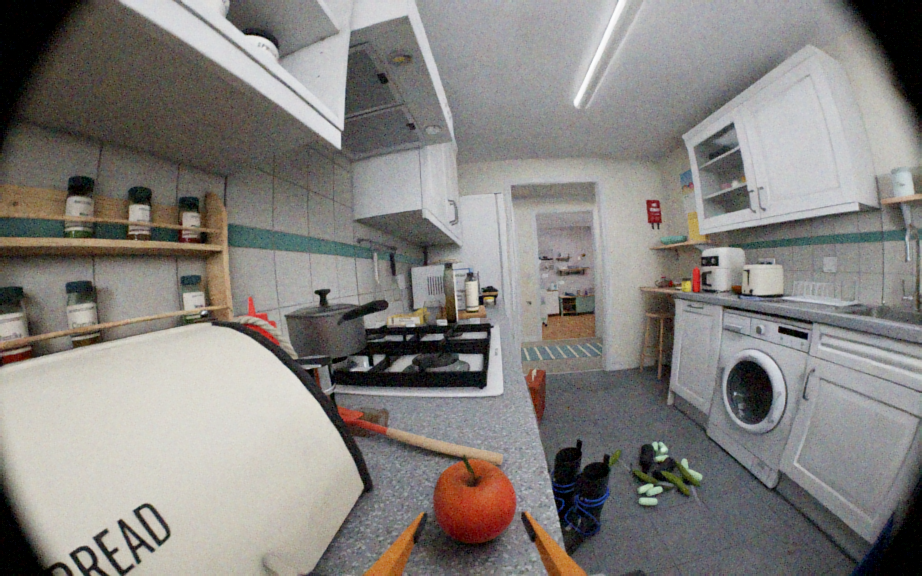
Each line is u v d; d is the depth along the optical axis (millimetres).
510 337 804
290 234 664
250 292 523
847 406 393
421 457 270
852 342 406
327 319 496
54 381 52
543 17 821
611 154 2328
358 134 784
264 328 253
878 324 297
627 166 2401
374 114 684
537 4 749
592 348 3518
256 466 124
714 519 702
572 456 1032
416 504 200
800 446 575
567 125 1840
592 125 1805
